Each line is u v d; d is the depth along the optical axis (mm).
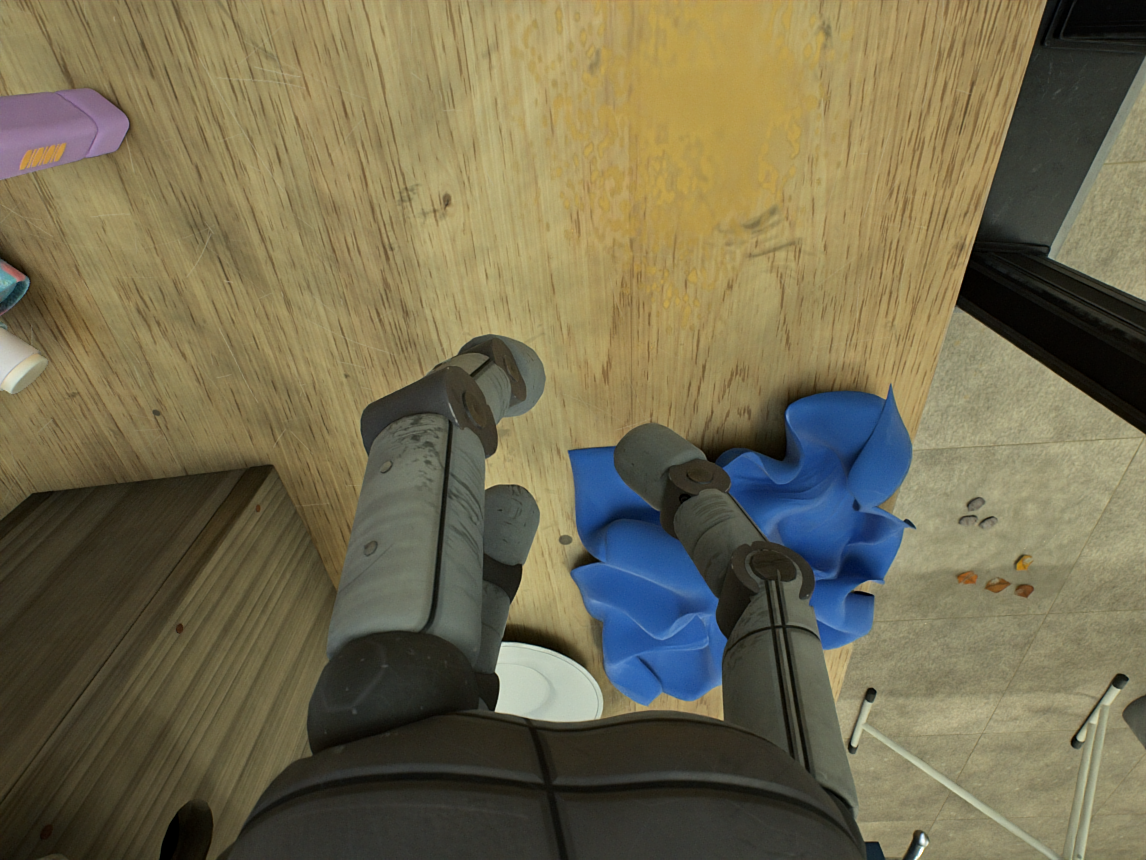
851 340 307
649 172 263
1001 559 1638
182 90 246
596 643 438
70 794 204
